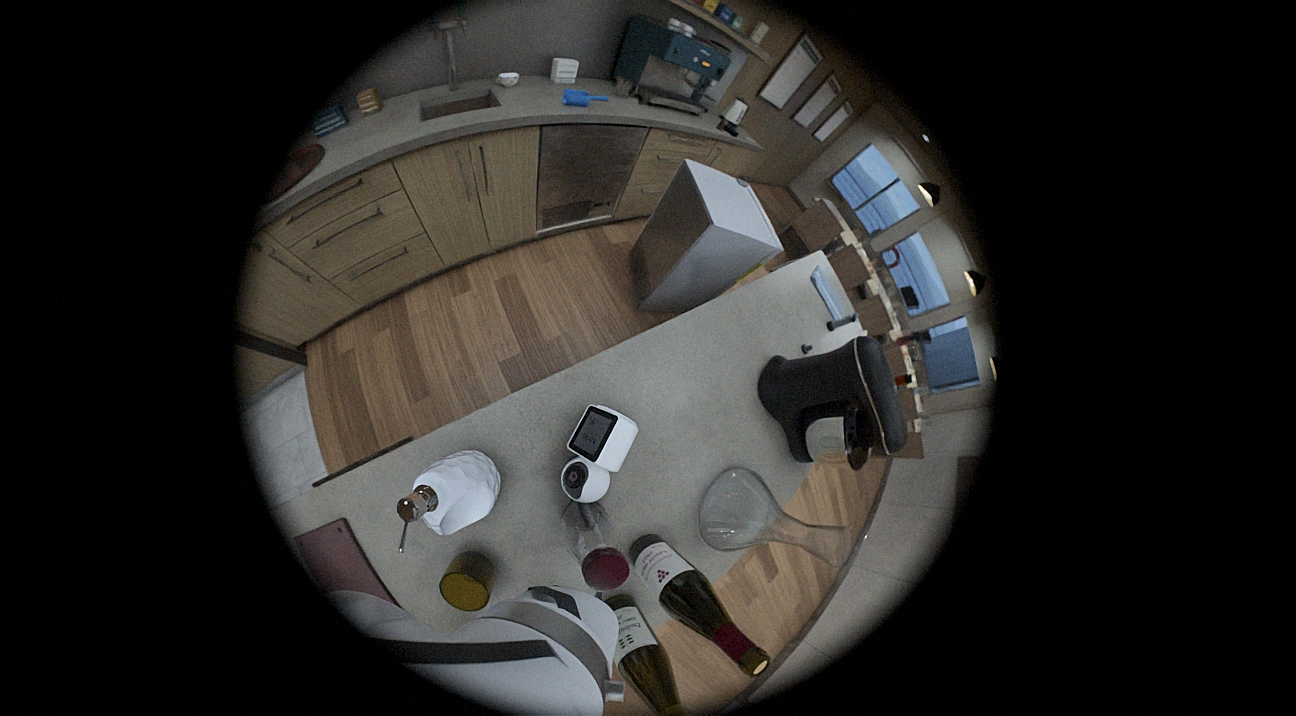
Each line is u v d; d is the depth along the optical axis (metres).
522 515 0.320
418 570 0.225
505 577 0.273
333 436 0.768
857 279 1.675
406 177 0.564
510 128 0.637
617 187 1.289
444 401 1.073
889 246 2.277
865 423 0.344
